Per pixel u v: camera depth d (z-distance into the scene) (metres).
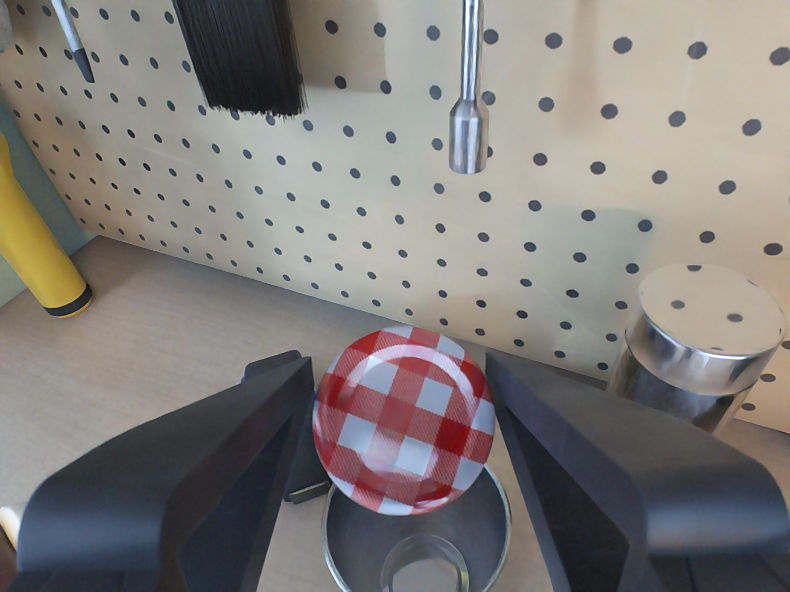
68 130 0.386
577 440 0.086
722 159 0.203
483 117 0.187
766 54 0.175
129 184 0.399
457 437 0.127
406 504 0.121
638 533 0.069
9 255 0.373
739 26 0.173
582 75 0.205
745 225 0.216
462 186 0.265
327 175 0.302
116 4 0.285
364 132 0.270
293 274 0.383
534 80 0.214
